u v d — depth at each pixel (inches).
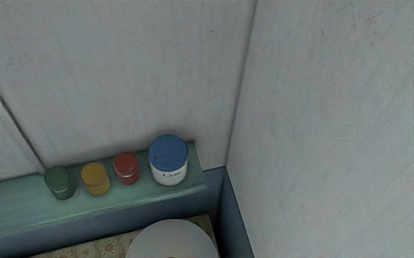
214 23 33.52
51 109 37.60
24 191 45.02
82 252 65.71
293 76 28.17
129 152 44.12
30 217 43.54
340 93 22.46
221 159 55.51
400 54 17.11
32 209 44.00
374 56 18.86
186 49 35.28
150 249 57.99
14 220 43.33
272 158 36.19
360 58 19.97
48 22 29.40
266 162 38.18
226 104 44.22
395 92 17.91
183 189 45.09
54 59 32.52
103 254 65.63
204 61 37.22
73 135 41.94
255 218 46.64
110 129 42.69
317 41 23.87
